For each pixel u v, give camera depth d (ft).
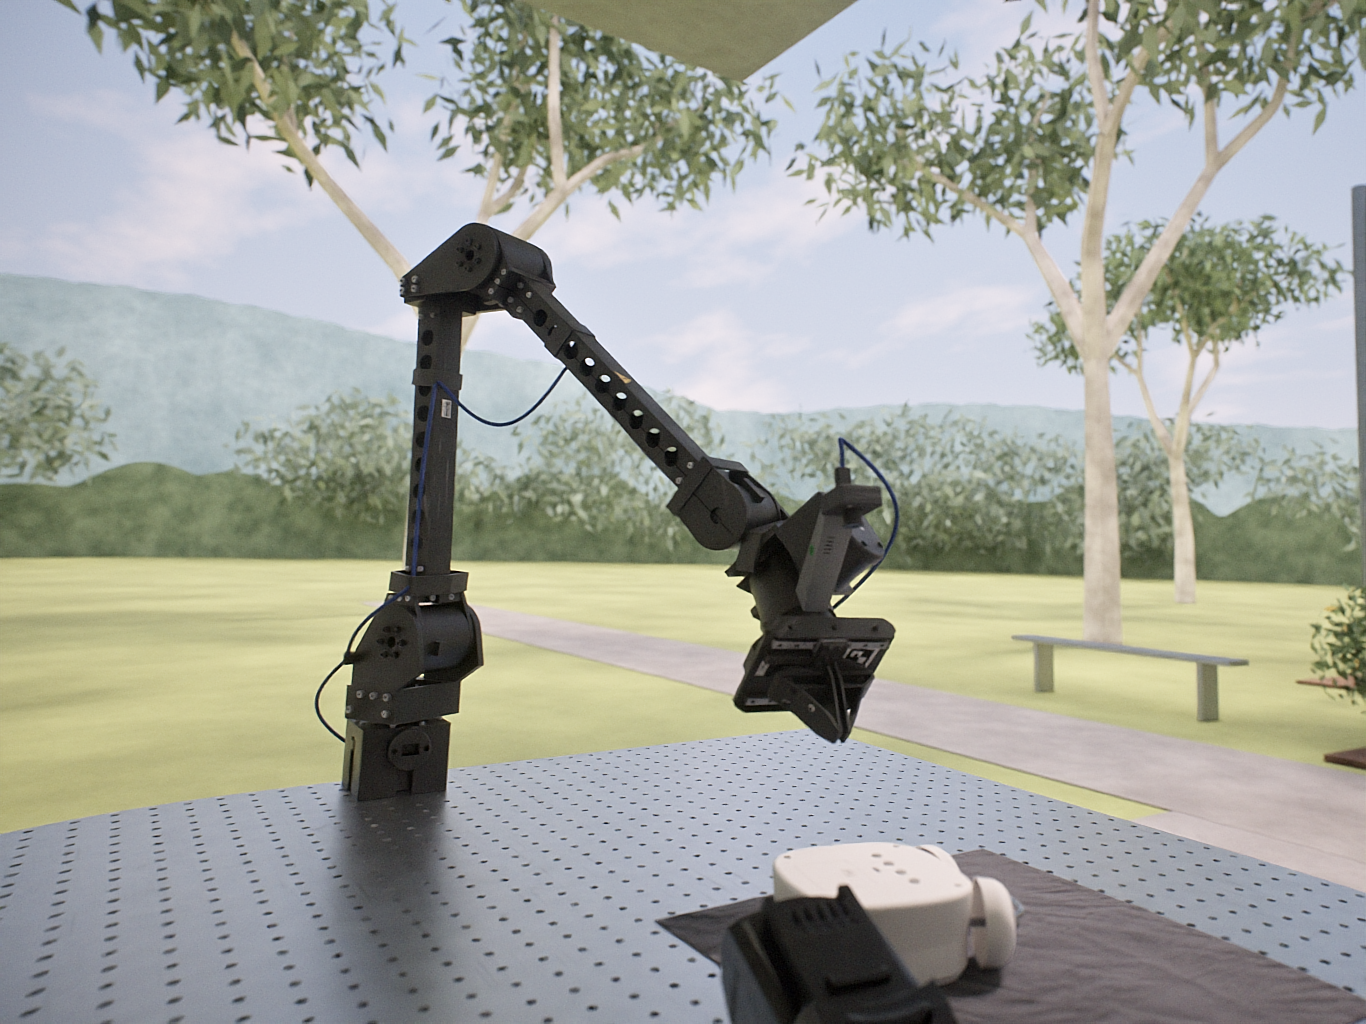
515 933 2.105
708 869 2.539
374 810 3.035
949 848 2.773
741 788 3.385
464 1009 1.769
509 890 2.361
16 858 2.706
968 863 2.637
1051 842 2.864
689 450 2.861
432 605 3.339
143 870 2.526
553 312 3.145
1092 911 2.314
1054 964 2.011
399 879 2.427
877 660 2.579
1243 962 2.066
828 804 3.204
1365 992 1.988
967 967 1.982
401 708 3.197
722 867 2.557
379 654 3.234
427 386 3.447
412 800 3.157
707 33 12.700
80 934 2.181
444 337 3.398
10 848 2.793
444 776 3.286
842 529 2.480
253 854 2.616
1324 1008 1.895
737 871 2.528
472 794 3.243
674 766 3.696
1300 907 2.415
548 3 12.125
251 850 2.649
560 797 3.222
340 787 3.309
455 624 3.321
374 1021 1.734
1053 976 1.950
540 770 3.596
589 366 3.181
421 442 3.412
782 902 1.698
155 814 3.007
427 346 3.394
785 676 2.410
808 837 2.837
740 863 2.592
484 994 1.826
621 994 1.833
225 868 2.513
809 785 3.450
